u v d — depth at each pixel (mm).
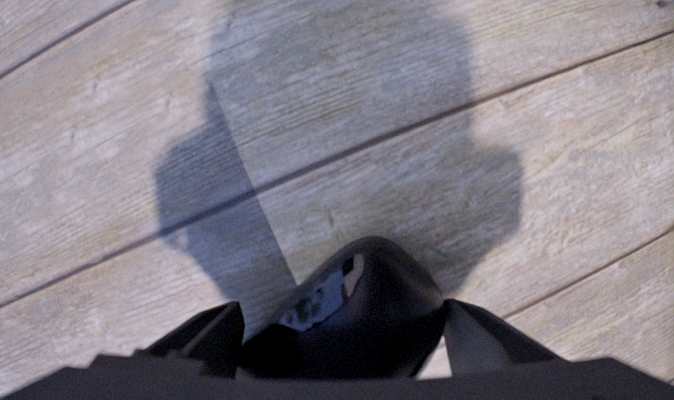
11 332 117
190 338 91
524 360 85
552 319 128
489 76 113
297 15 107
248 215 116
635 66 115
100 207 112
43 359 119
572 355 131
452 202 119
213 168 113
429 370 127
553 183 120
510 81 114
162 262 116
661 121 119
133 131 109
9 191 109
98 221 113
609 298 128
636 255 126
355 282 92
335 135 113
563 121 117
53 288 115
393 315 88
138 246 115
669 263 128
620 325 130
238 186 114
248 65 109
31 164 109
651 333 132
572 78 115
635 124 118
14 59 103
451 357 101
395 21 109
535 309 126
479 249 121
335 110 112
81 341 119
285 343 90
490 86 114
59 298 116
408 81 112
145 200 113
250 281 119
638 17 112
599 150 119
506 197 119
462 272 122
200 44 107
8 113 105
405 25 109
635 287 128
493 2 110
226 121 111
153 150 111
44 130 107
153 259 116
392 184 117
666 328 133
